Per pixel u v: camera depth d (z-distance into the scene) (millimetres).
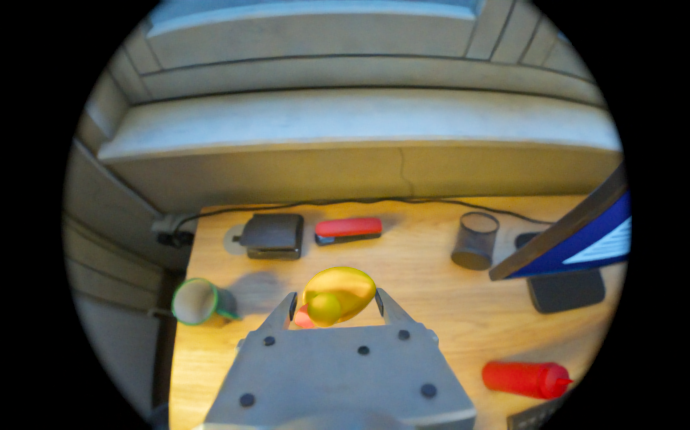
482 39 380
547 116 447
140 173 500
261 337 128
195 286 433
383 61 420
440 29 369
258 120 423
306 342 124
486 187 623
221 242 544
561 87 454
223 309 406
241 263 523
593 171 563
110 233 769
